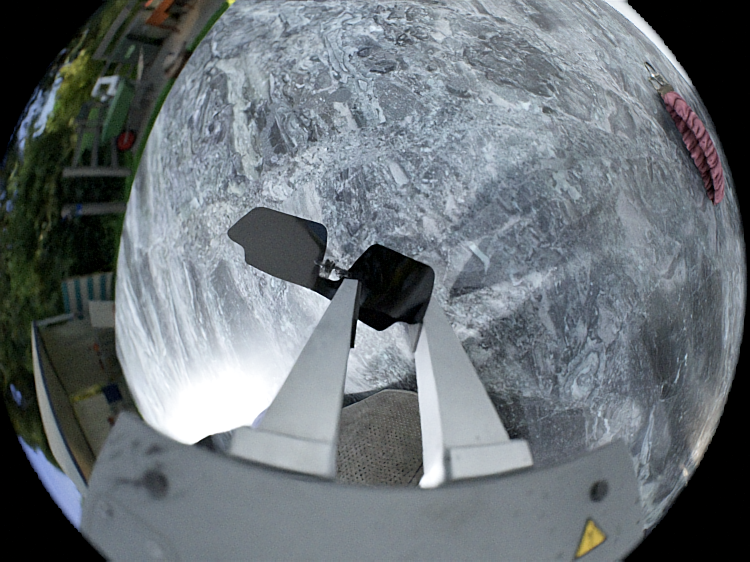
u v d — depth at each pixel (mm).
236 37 210
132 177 2399
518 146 124
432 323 118
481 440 67
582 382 121
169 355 344
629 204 96
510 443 62
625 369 105
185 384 332
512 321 140
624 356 106
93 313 2209
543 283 130
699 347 64
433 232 154
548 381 132
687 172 60
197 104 246
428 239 156
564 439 127
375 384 184
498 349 145
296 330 208
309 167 184
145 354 420
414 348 127
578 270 119
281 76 186
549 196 121
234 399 269
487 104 127
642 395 96
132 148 2473
